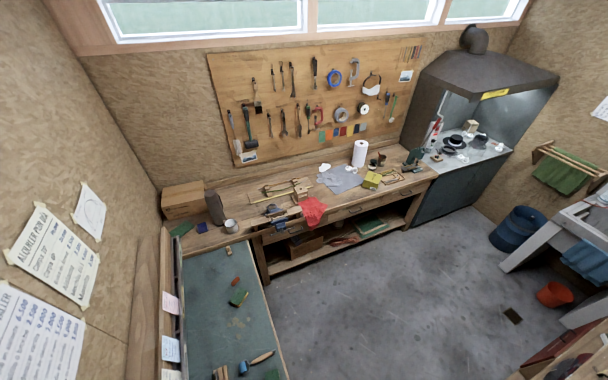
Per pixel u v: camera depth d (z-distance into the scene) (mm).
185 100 1507
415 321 2118
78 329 701
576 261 1835
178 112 1536
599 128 1950
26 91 781
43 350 581
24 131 724
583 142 2057
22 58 807
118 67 1274
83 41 1158
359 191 2028
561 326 2113
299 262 2337
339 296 2268
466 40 2037
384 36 1768
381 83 2007
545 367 1519
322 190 2028
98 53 1205
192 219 1766
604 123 1918
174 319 1021
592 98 1941
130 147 1548
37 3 988
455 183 2516
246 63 1494
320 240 2372
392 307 2203
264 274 2173
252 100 1659
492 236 2741
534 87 2018
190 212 1765
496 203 2887
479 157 2445
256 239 1790
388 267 2502
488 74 1859
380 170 2250
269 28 1518
